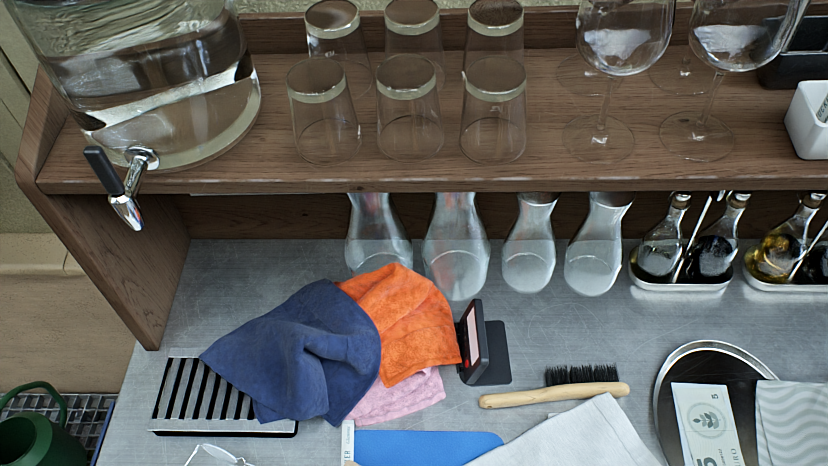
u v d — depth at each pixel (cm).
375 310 97.9
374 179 70.5
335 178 70.8
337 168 71.7
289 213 108.9
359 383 94.7
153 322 101.1
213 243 114.9
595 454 89.0
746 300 102.7
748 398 93.0
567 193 102.3
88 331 156.2
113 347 162.1
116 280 90.2
